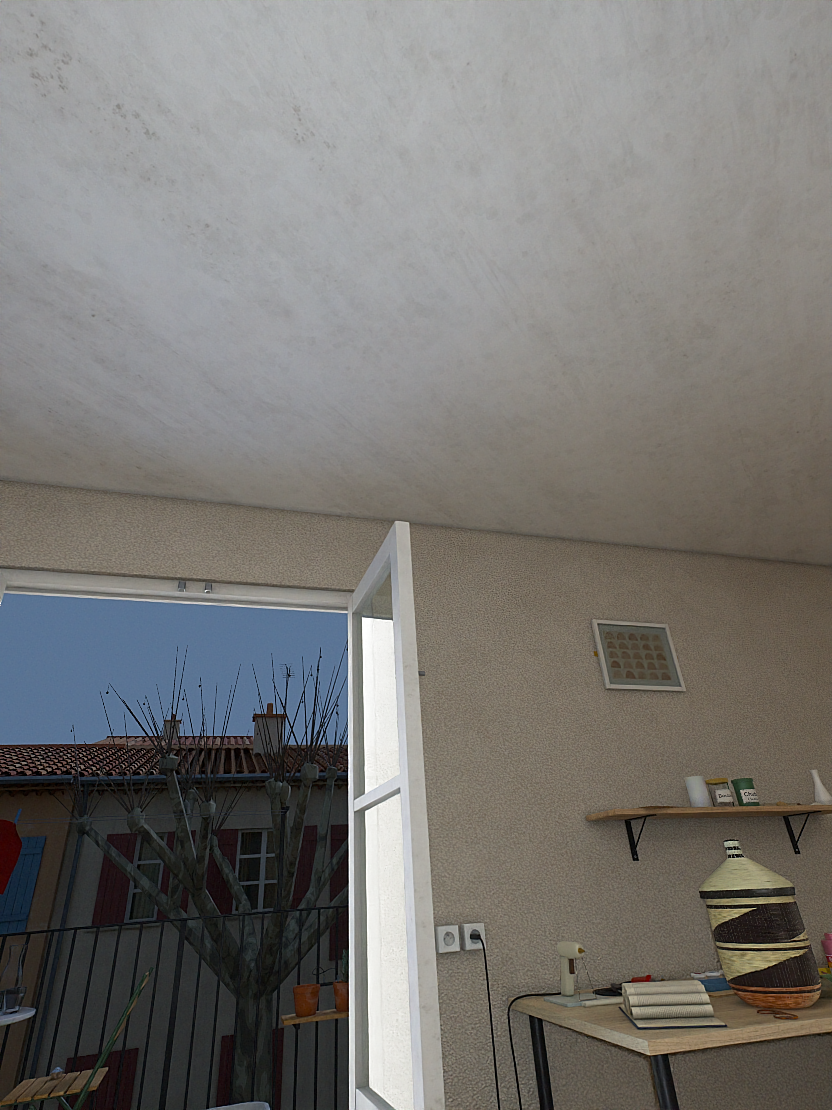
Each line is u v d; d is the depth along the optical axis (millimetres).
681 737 2630
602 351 1936
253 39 1198
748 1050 2125
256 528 2529
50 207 1453
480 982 1989
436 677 2441
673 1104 1352
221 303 1701
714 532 3004
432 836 2155
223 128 1326
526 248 1609
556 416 2190
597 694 2613
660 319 1840
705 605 3024
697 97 1332
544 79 1283
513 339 1871
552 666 2616
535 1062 1867
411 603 1850
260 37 1196
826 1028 1479
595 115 1347
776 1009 1606
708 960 2225
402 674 1737
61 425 2087
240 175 1411
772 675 2932
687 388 2106
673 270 1696
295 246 1567
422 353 1897
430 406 2106
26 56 1206
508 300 1747
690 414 2226
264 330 1788
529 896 2153
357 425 2169
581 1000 1798
